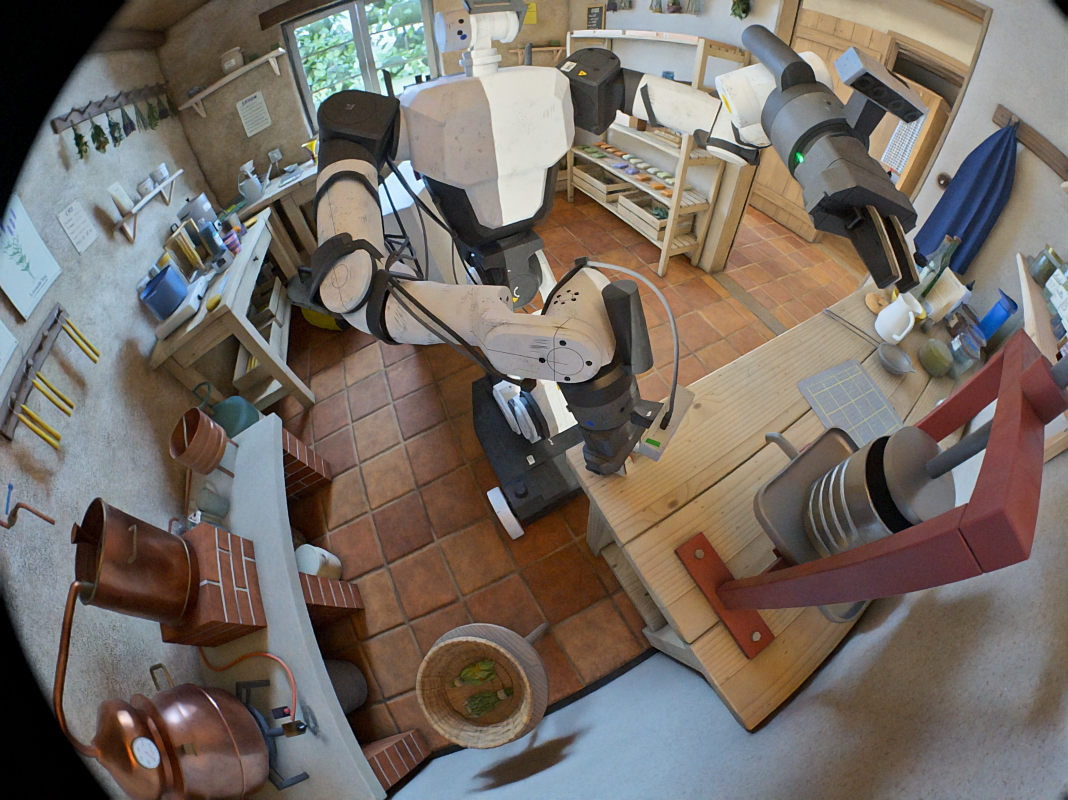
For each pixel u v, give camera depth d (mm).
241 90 891
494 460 1241
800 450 539
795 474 383
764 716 327
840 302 793
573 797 351
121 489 439
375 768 512
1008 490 81
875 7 785
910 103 122
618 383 357
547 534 1268
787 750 243
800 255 2428
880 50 1005
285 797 315
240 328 983
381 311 325
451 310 318
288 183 1381
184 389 936
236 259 1018
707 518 489
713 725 402
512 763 583
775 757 243
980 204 559
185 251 864
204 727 215
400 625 1041
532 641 847
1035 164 300
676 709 538
